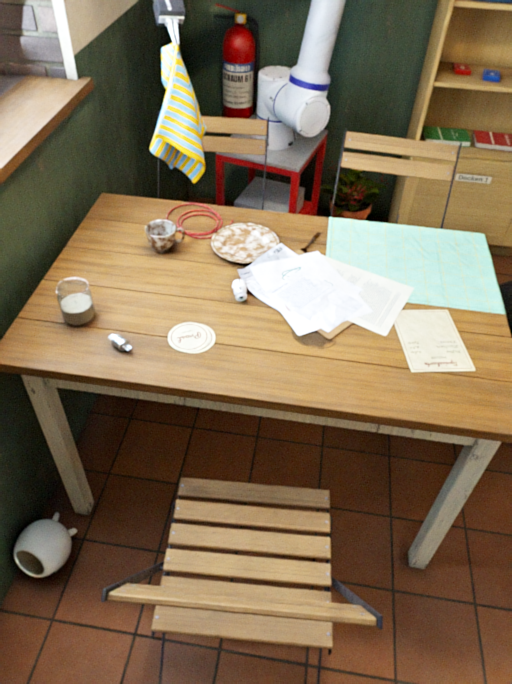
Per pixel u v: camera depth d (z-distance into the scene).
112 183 2.001
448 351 1.298
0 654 1.486
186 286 1.441
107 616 1.563
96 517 1.775
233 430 2.036
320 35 1.965
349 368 1.252
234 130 2.019
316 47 1.990
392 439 2.031
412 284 1.477
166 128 1.682
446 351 1.298
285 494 1.354
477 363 1.276
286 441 2.009
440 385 1.224
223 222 1.663
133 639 1.523
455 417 1.161
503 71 2.442
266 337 1.315
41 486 1.736
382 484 1.895
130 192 2.205
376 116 2.736
